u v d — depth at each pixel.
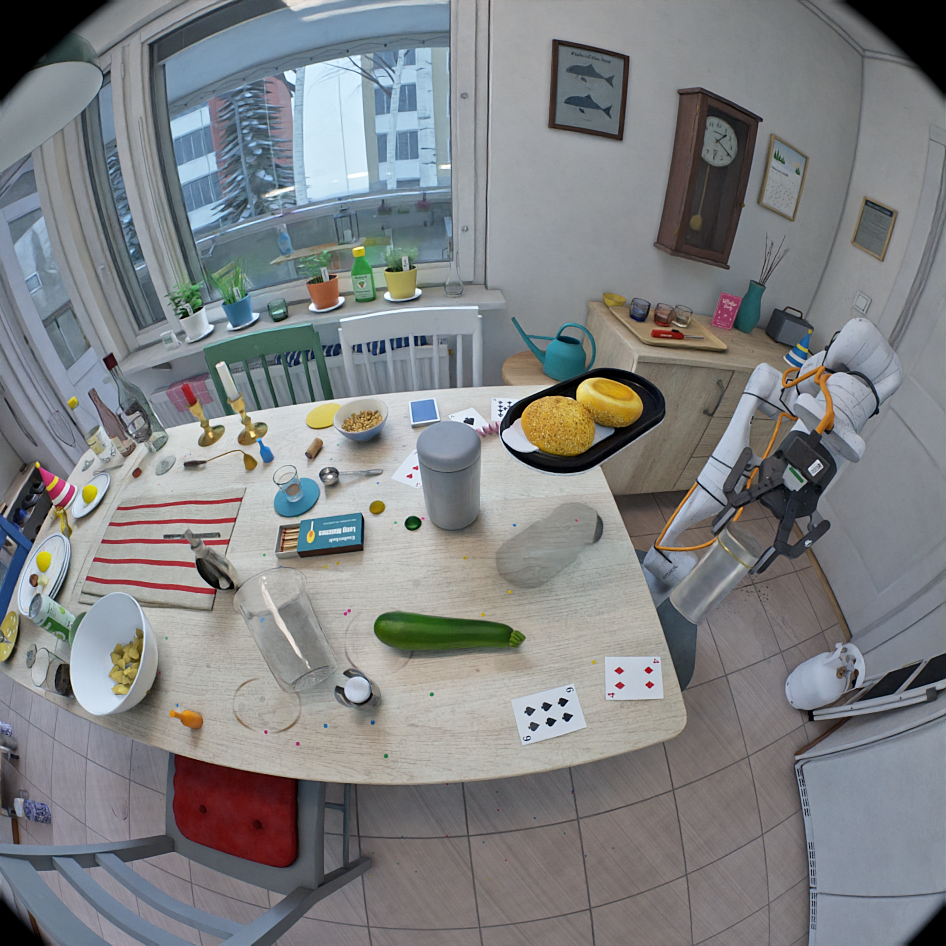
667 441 1.185
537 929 0.554
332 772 0.354
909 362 0.675
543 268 1.069
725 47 0.317
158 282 0.867
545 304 1.177
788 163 0.614
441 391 0.853
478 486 0.548
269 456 0.694
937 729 0.243
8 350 0.712
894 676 0.638
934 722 0.276
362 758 0.370
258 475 0.677
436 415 0.774
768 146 0.592
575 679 0.441
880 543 0.937
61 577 0.456
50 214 0.387
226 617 0.480
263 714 0.392
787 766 0.781
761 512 1.550
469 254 1.053
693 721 0.967
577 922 0.559
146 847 0.291
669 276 1.083
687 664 0.837
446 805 0.842
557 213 0.916
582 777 0.889
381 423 0.697
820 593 1.227
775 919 0.356
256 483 0.663
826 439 0.253
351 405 0.748
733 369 0.932
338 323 1.147
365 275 0.988
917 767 0.253
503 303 1.041
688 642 0.877
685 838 0.703
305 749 0.370
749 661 1.079
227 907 0.477
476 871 0.700
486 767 0.369
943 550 0.584
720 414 1.097
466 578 0.541
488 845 0.758
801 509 0.288
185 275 0.900
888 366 0.217
